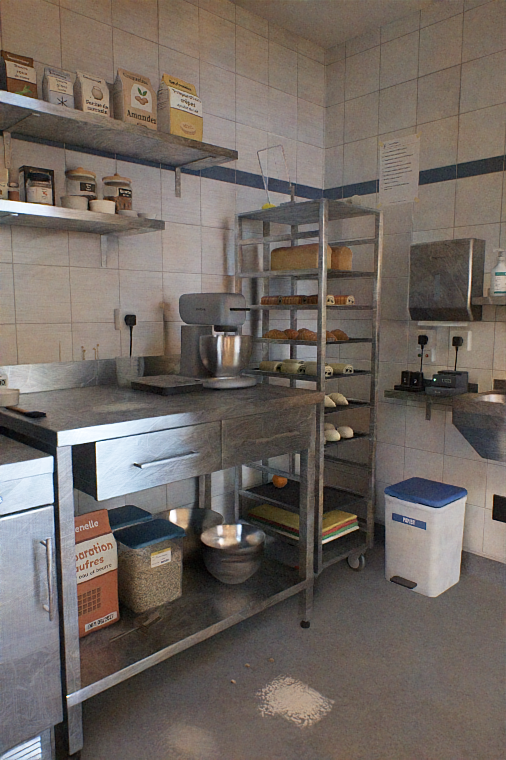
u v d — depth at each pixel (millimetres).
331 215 2446
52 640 1376
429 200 2566
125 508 2157
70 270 2070
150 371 2330
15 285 1940
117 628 1785
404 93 2609
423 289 2483
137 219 1945
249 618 2218
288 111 2755
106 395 1931
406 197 2646
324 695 1775
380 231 2387
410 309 2542
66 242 2050
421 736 1605
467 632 2123
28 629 1331
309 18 2597
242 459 1804
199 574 2150
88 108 1906
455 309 2390
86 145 2039
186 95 2160
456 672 1888
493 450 2196
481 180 2391
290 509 2391
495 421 2074
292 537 2457
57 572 1449
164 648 1681
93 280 2136
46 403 1765
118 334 2230
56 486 1408
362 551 2575
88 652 1660
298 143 2823
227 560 2000
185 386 1949
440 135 2503
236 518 2646
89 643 1705
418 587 2414
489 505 2487
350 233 2890
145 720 1666
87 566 1719
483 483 2498
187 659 1957
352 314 2924
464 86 2408
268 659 1958
